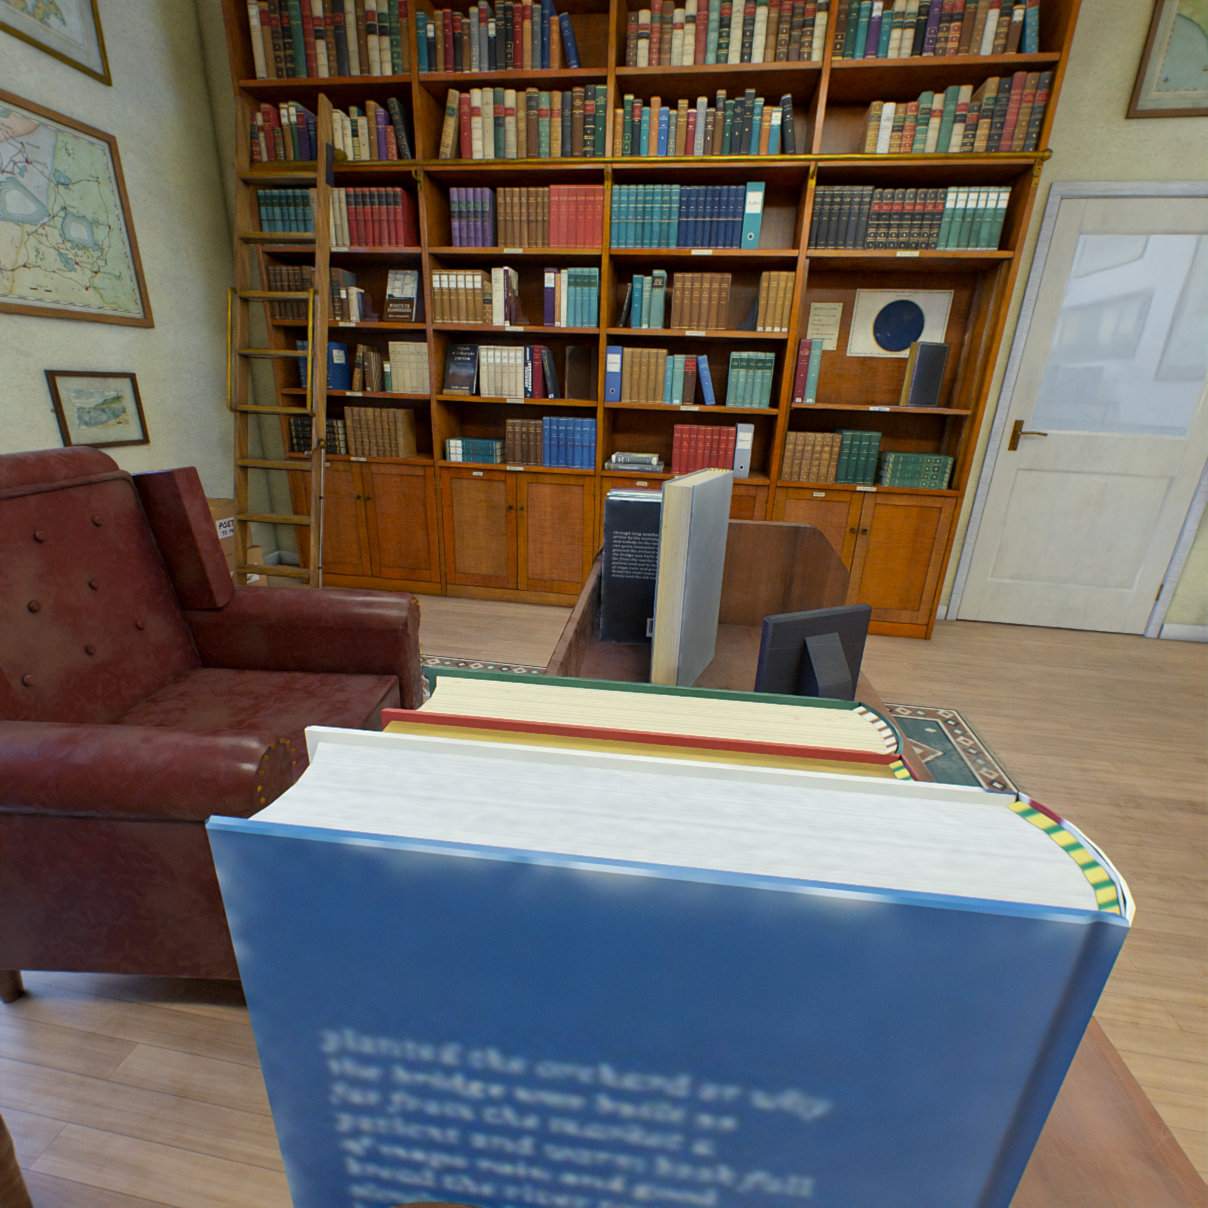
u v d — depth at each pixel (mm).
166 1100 1011
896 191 2506
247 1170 926
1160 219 2666
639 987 102
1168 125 2558
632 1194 121
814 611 500
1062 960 91
